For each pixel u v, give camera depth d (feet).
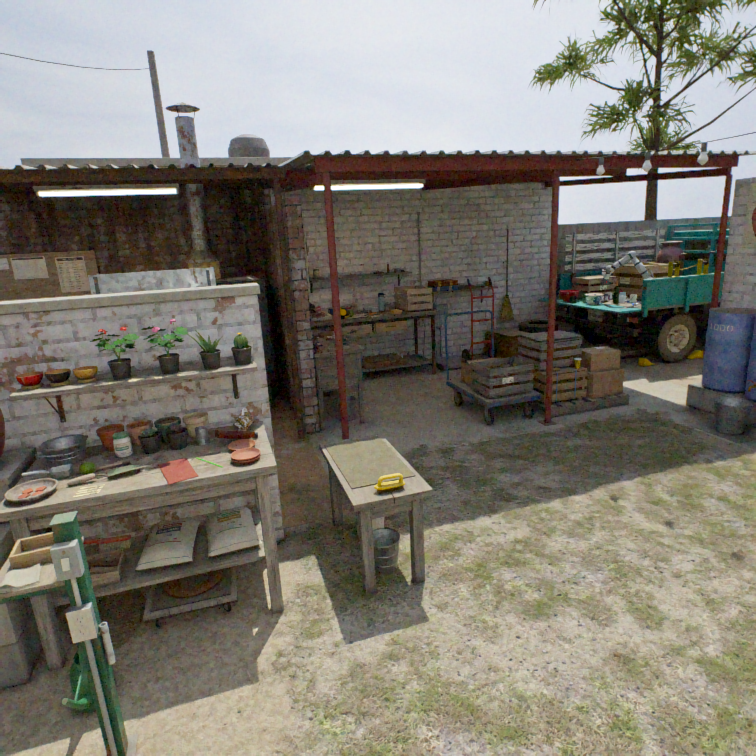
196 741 6.351
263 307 18.133
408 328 24.482
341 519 10.963
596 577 8.954
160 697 7.005
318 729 6.424
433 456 14.248
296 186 16.175
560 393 16.966
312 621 8.251
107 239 19.747
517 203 24.752
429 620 8.154
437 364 23.794
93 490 7.218
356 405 19.012
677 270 21.215
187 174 13.328
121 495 7.153
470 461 13.810
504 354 24.178
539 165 14.071
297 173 16.623
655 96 33.516
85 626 5.550
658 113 32.256
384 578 9.223
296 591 8.912
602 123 33.316
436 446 14.906
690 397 17.037
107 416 8.947
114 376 8.298
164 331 8.923
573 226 25.988
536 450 14.258
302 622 8.255
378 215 22.794
